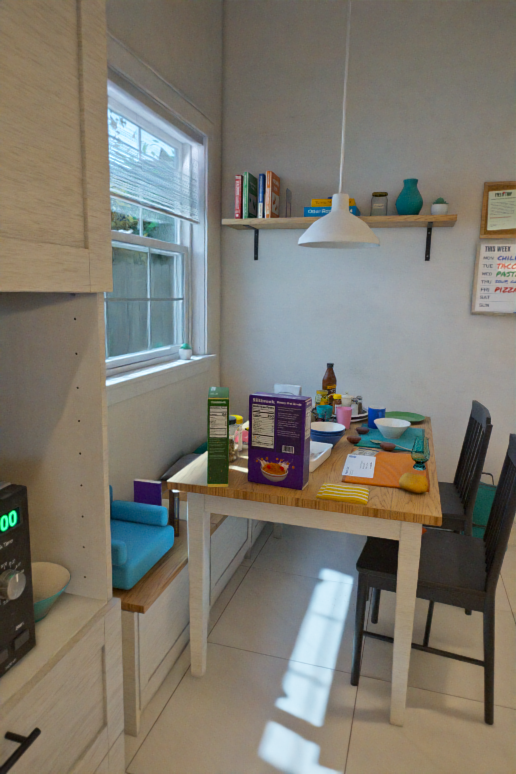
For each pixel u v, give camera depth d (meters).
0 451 1.061
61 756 0.910
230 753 1.572
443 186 2.745
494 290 2.743
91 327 0.956
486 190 2.676
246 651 2.020
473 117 2.657
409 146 2.761
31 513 1.063
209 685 1.841
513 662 1.991
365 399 3.037
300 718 1.707
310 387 3.118
